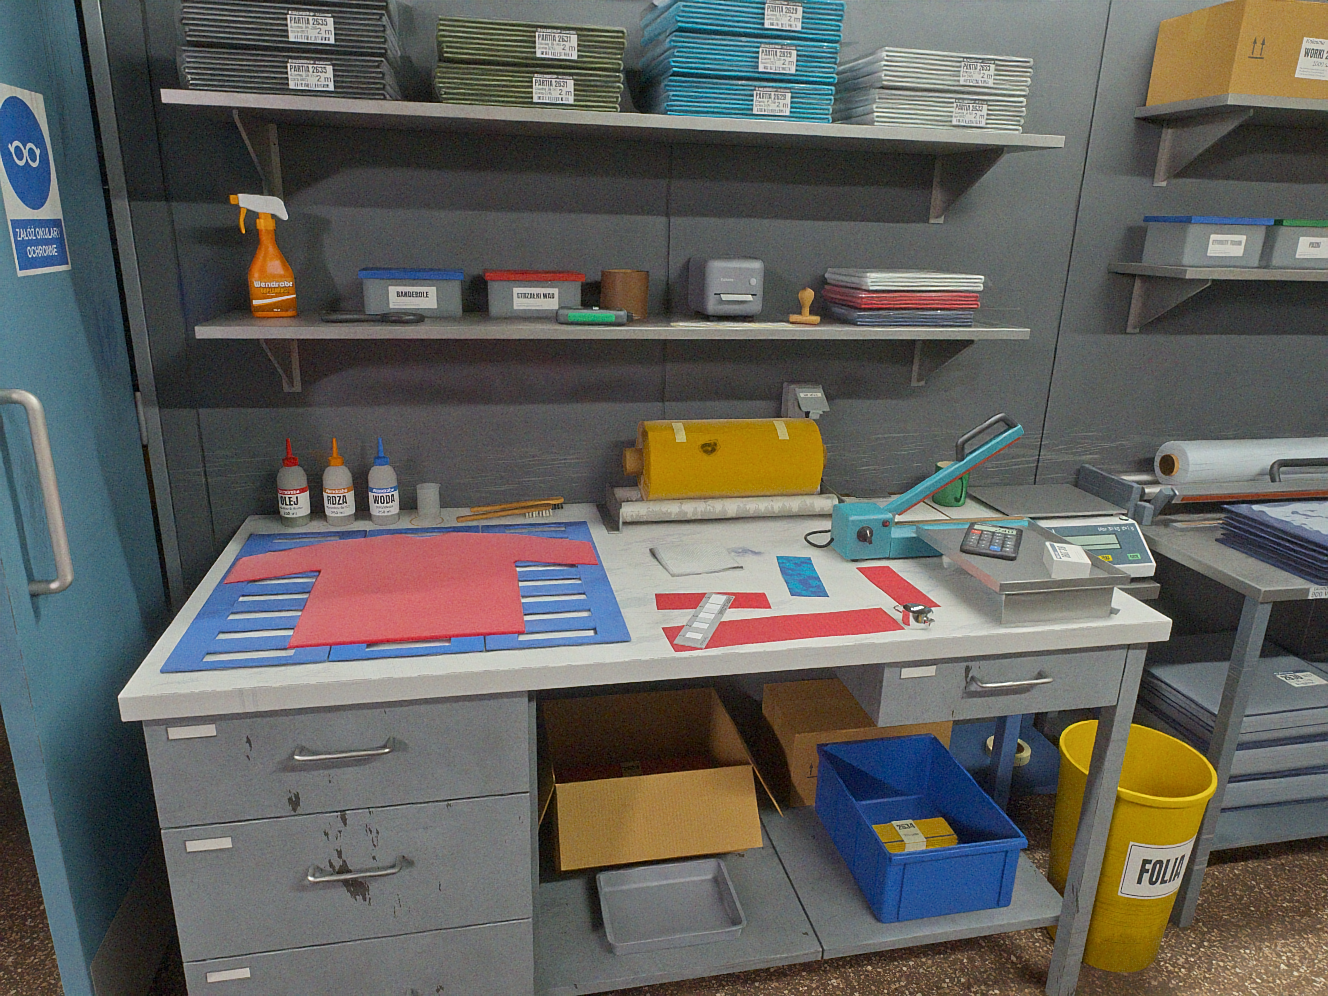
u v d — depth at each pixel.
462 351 1.952
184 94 1.450
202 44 1.459
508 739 1.393
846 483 2.239
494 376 1.982
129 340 5.148
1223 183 2.202
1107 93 2.074
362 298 1.878
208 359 1.853
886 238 2.070
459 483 2.039
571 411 2.041
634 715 2.206
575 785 1.836
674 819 1.846
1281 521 1.931
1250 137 2.180
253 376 1.881
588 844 1.799
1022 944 2.001
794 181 1.988
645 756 2.248
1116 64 2.057
